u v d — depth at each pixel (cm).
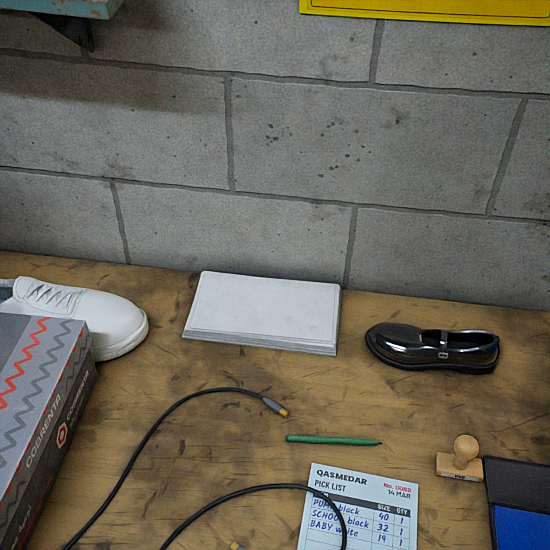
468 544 87.4
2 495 77.4
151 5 89.6
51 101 102.5
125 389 103.8
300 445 97.0
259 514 89.6
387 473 94.1
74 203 116.3
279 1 86.6
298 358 108.5
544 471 94.6
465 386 105.0
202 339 110.9
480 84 90.4
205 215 113.7
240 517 89.3
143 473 93.7
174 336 111.6
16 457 80.8
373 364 107.8
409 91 92.4
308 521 88.3
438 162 99.6
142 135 104.1
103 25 92.6
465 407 102.2
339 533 87.3
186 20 90.2
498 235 107.4
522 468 94.8
